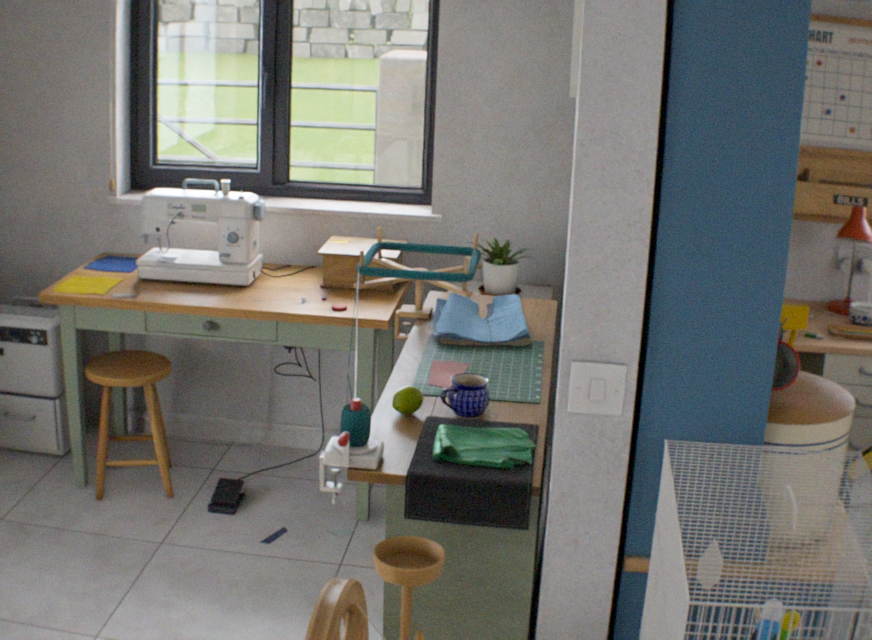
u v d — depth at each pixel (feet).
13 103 14.175
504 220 13.899
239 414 15.028
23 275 14.839
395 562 7.333
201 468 14.273
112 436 15.031
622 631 6.650
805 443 6.375
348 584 5.888
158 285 13.130
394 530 7.901
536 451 8.031
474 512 7.564
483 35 13.297
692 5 5.606
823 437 6.398
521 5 13.146
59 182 14.408
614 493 6.217
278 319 12.392
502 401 8.905
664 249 5.980
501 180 13.765
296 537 12.713
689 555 6.460
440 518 7.603
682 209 5.910
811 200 13.130
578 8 8.352
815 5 12.724
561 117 13.468
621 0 5.480
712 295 6.019
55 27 13.827
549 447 14.597
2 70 14.064
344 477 14.248
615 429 6.112
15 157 14.380
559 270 13.995
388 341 13.971
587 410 6.068
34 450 14.281
